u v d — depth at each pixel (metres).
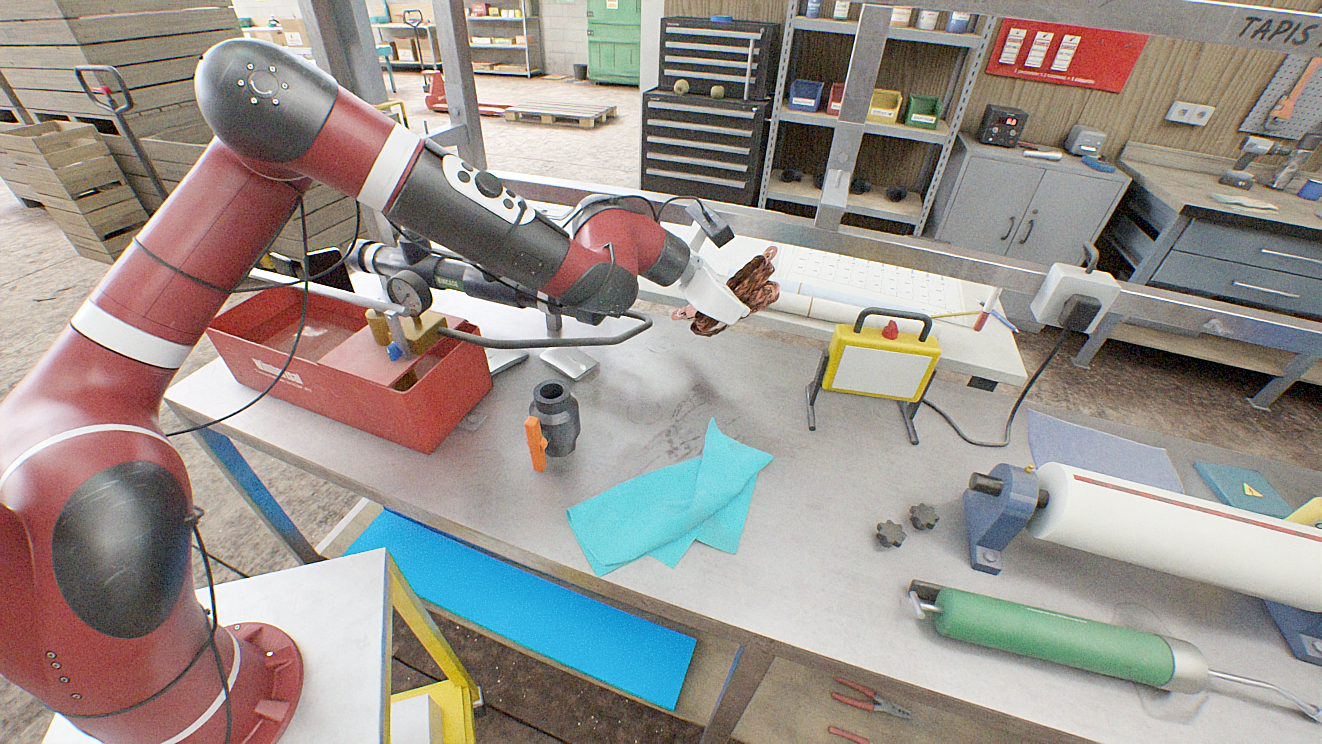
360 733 0.544
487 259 0.531
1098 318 0.686
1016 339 2.615
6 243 3.262
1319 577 0.474
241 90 0.374
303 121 0.398
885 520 0.676
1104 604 0.577
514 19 8.244
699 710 0.981
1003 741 0.932
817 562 0.625
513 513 0.669
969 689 0.504
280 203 0.546
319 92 0.402
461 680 1.050
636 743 1.168
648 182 2.946
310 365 0.705
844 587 0.598
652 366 0.925
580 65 8.717
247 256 0.539
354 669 0.598
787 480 0.728
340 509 1.658
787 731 0.952
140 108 2.738
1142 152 2.326
